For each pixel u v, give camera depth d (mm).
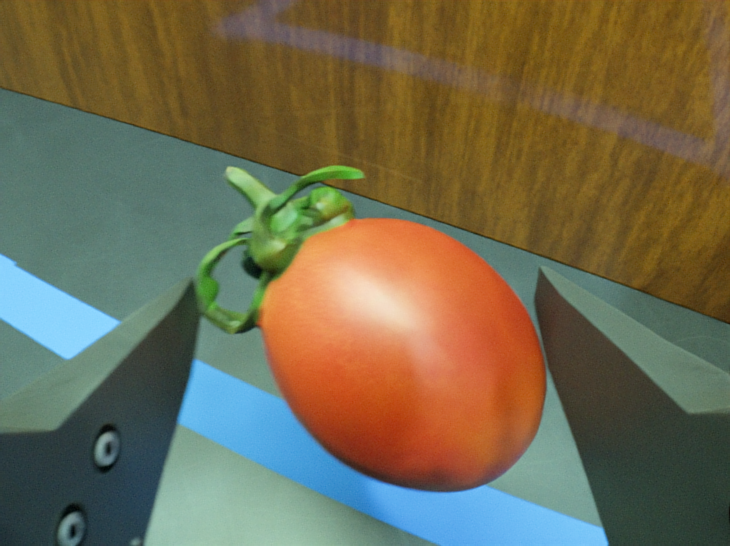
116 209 372
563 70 253
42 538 68
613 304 324
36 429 73
